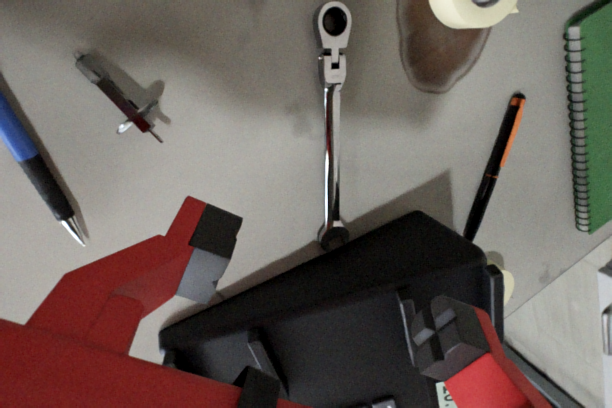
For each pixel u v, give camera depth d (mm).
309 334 222
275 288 236
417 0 214
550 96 283
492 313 215
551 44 264
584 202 339
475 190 291
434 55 232
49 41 160
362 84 222
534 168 308
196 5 175
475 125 266
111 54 170
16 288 192
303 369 237
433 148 260
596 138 304
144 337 232
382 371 246
